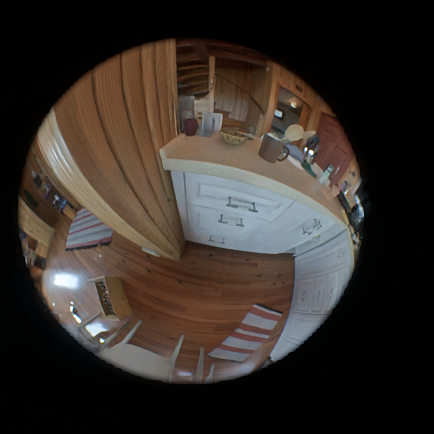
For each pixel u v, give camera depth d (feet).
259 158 0.851
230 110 6.153
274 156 0.727
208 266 2.808
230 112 6.204
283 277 2.168
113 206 0.414
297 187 0.610
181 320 1.766
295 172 0.806
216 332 1.419
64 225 3.362
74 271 1.965
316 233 0.970
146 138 0.522
